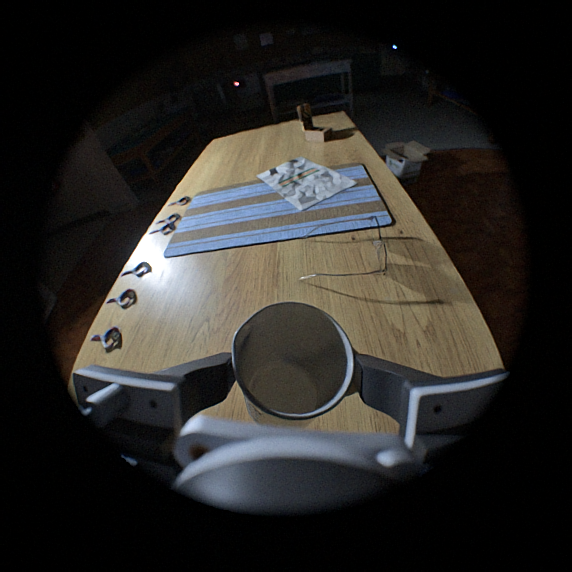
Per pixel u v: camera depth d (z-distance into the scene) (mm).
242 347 135
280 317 158
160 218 680
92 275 1904
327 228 473
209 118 3272
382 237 428
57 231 2954
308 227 489
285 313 155
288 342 185
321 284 384
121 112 2772
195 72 4699
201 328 374
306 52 4406
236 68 4677
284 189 620
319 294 371
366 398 108
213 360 117
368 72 4232
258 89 4617
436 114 2918
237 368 116
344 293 363
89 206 2646
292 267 425
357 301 348
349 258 410
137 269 527
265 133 1051
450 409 57
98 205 2642
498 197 1488
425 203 1602
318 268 410
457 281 331
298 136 921
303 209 535
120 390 60
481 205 1468
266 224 529
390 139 2498
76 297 1741
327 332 150
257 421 154
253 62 4592
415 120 2831
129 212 2651
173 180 3021
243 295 404
